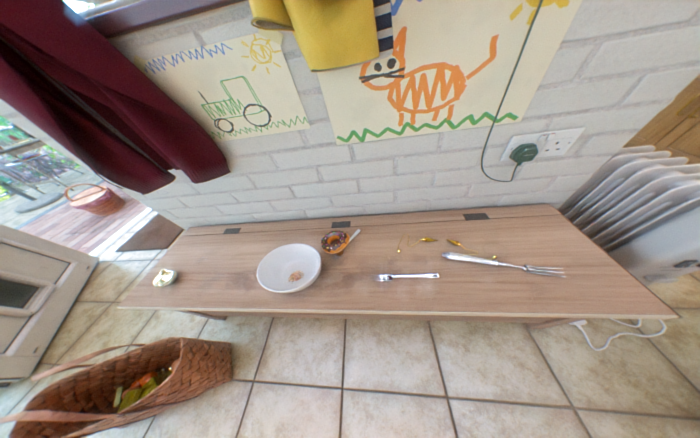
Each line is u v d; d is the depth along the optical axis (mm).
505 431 574
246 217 851
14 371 873
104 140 450
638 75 385
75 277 1270
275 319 931
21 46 309
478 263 549
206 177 552
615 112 440
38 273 1140
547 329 736
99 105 418
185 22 352
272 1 246
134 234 1649
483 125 475
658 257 507
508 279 504
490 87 410
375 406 657
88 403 694
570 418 573
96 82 363
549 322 640
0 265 1028
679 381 592
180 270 714
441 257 582
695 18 320
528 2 312
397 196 701
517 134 492
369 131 502
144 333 985
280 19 260
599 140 495
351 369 742
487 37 348
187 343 663
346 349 793
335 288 563
